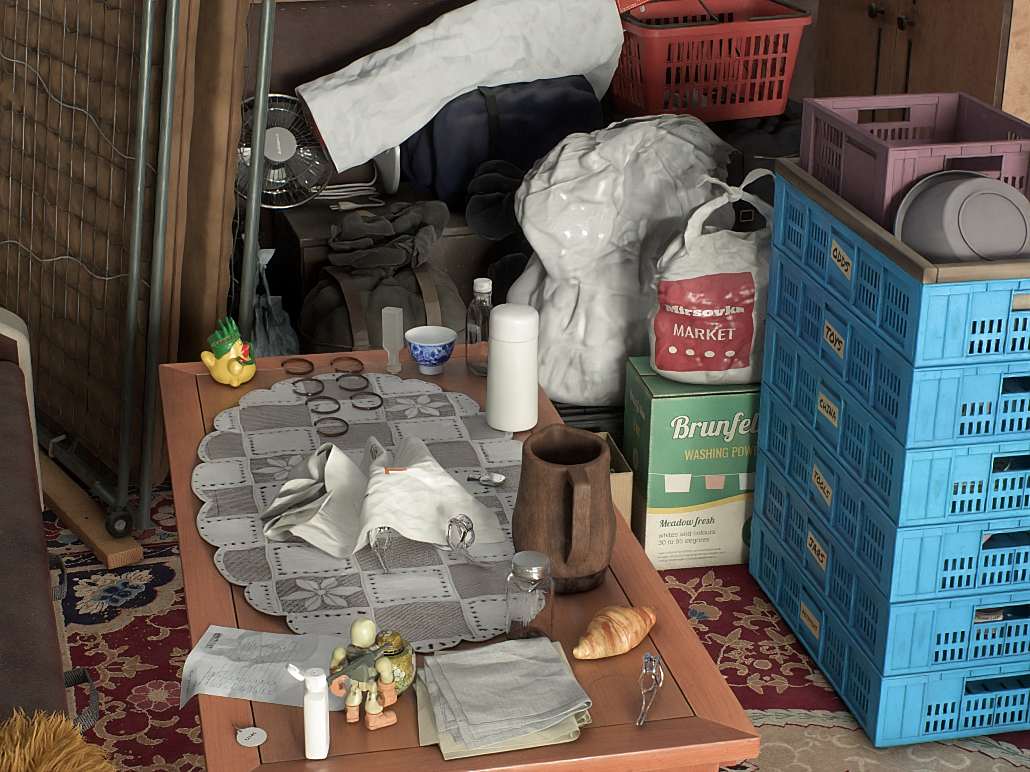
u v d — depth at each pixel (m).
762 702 2.997
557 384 3.551
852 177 2.886
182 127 3.261
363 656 1.943
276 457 2.651
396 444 2.691
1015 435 2.698
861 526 2.868
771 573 3.298
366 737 1.975
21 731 1.713
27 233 3.819
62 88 3.614
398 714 2.019
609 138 3.404
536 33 4.014
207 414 2.794
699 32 4.028
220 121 3.309
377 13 4.145
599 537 2.250
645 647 2.161
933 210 2.688
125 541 3.432
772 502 3.271
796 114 4.358
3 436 3.022
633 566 2.350
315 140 4.029
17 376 3.301
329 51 4.144
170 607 3.263
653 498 3.362
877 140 2.788
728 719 2.017
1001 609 2.890
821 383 2.986
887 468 2.763
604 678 2.095
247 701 2.038
